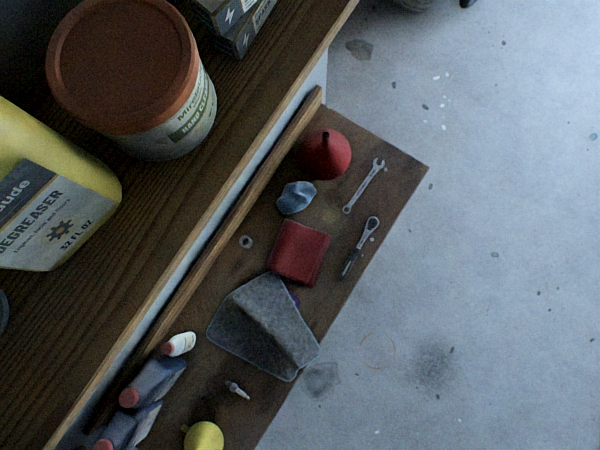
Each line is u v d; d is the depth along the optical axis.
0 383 0.341
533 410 1.937
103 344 0.344
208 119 0.359
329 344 2.008
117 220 0.360
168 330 1.147
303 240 1.166
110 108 0.293
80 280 0.353
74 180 0.288
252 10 0.356
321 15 0.384
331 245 1.176
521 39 2.222
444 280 2.039
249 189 1.114
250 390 1.122
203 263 1.088
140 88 0.295
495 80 2.190
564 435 1.917
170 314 1.078
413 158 1.208
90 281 0.352
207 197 0.361
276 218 1.192
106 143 0.371
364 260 1.167
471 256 2.053
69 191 0.287
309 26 0.383
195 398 1.123
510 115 2.159
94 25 0.303
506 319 2.003
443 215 2.088
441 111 2.172
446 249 2.062
